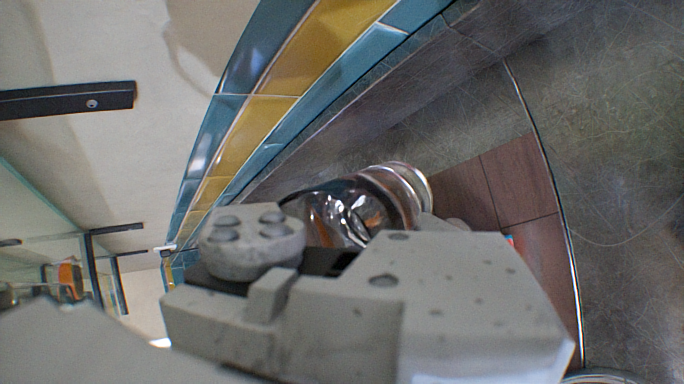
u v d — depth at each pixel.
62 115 0.152
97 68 0.132
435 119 0.297
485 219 0.263
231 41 0.162
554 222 0.209
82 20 0.097
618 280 0.164
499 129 0.244
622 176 0.161
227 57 0.175
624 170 0.159
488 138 0.254
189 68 0.172
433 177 0.307
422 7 0.172
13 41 0.082
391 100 0.272
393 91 0.255
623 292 0.160
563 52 0.184
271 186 0.466
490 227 0.259
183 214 0.557
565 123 0.194
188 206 0.506
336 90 0.262
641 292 0.148
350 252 0.067
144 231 0.603
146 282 1.777
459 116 0.275
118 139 0.217
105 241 0.589
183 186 0.395
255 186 0.446
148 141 0.242
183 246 1.054
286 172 0.414
